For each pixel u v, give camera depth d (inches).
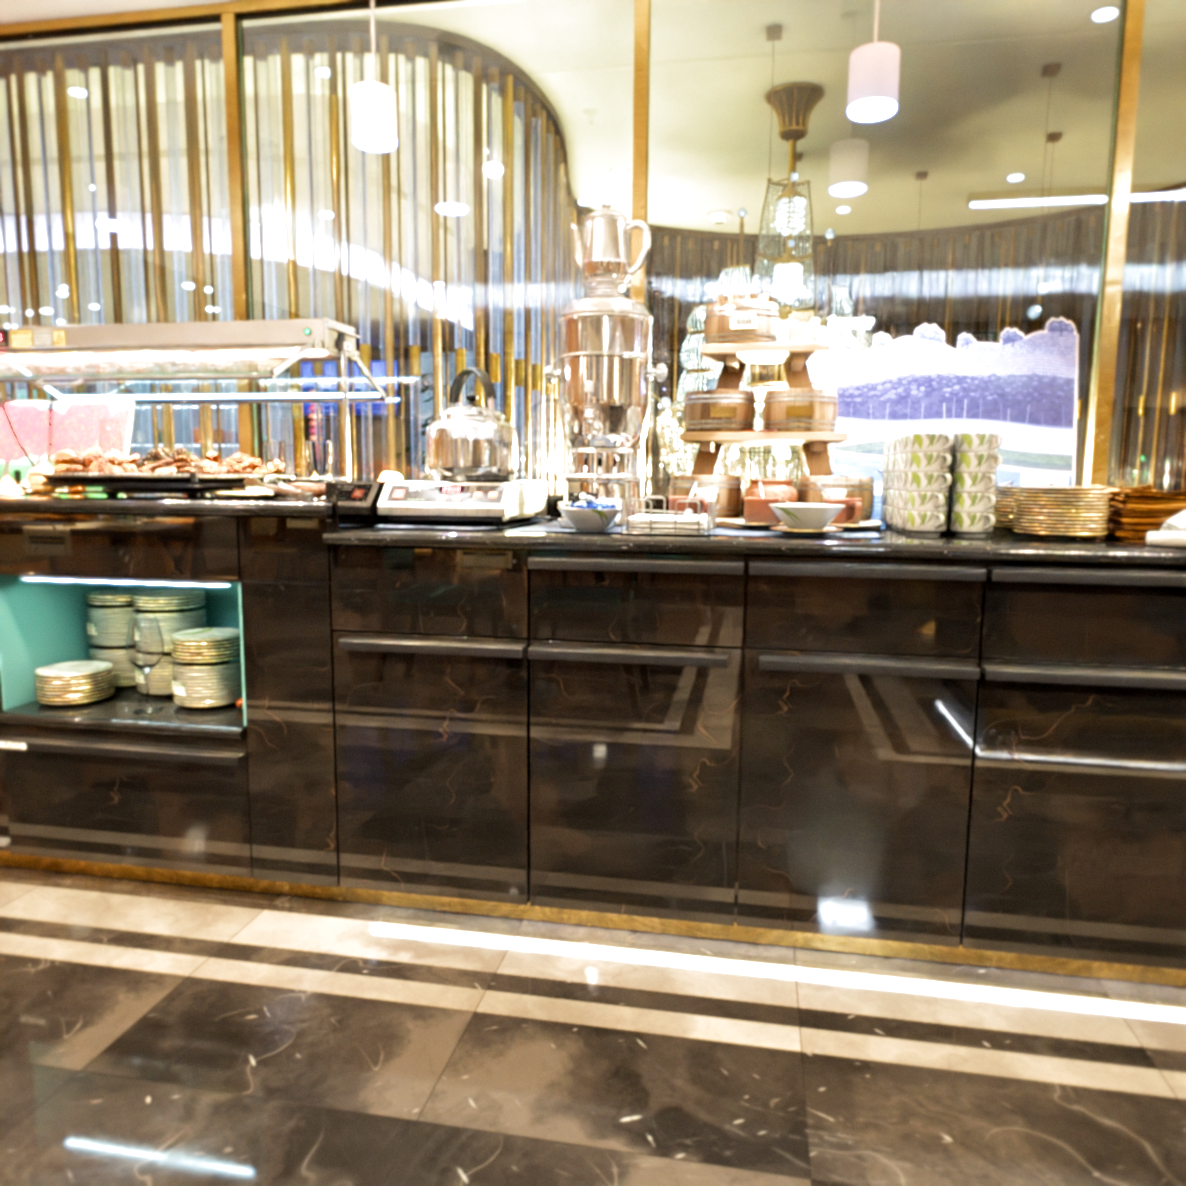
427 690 76.88
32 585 88.14
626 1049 62.11
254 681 79.88
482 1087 58.13
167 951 74.33
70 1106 56.07
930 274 205.89
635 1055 61.47
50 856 86.35
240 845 82.25
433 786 77.89
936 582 68.00
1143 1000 68.49
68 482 82.35
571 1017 65.73
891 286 206.22
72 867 88.40
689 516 76.01
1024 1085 58.76
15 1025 64.23
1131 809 67.41
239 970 71.58
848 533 77.40
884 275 209.07
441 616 75.80
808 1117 55.65
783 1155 52.51
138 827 84.07
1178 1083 59.08
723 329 88.07
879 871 71.55
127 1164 51.41
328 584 77.38
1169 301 172.65
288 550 77.68
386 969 71.90
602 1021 65.28
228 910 81.39
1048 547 65.47
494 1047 62.21
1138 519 71.09
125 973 71.01
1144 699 66.28
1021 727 68.15
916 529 74.96
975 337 200.40
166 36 113.52
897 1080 59.14
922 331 95.52
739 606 71.00
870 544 67.71
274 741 80.25
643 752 73.97
